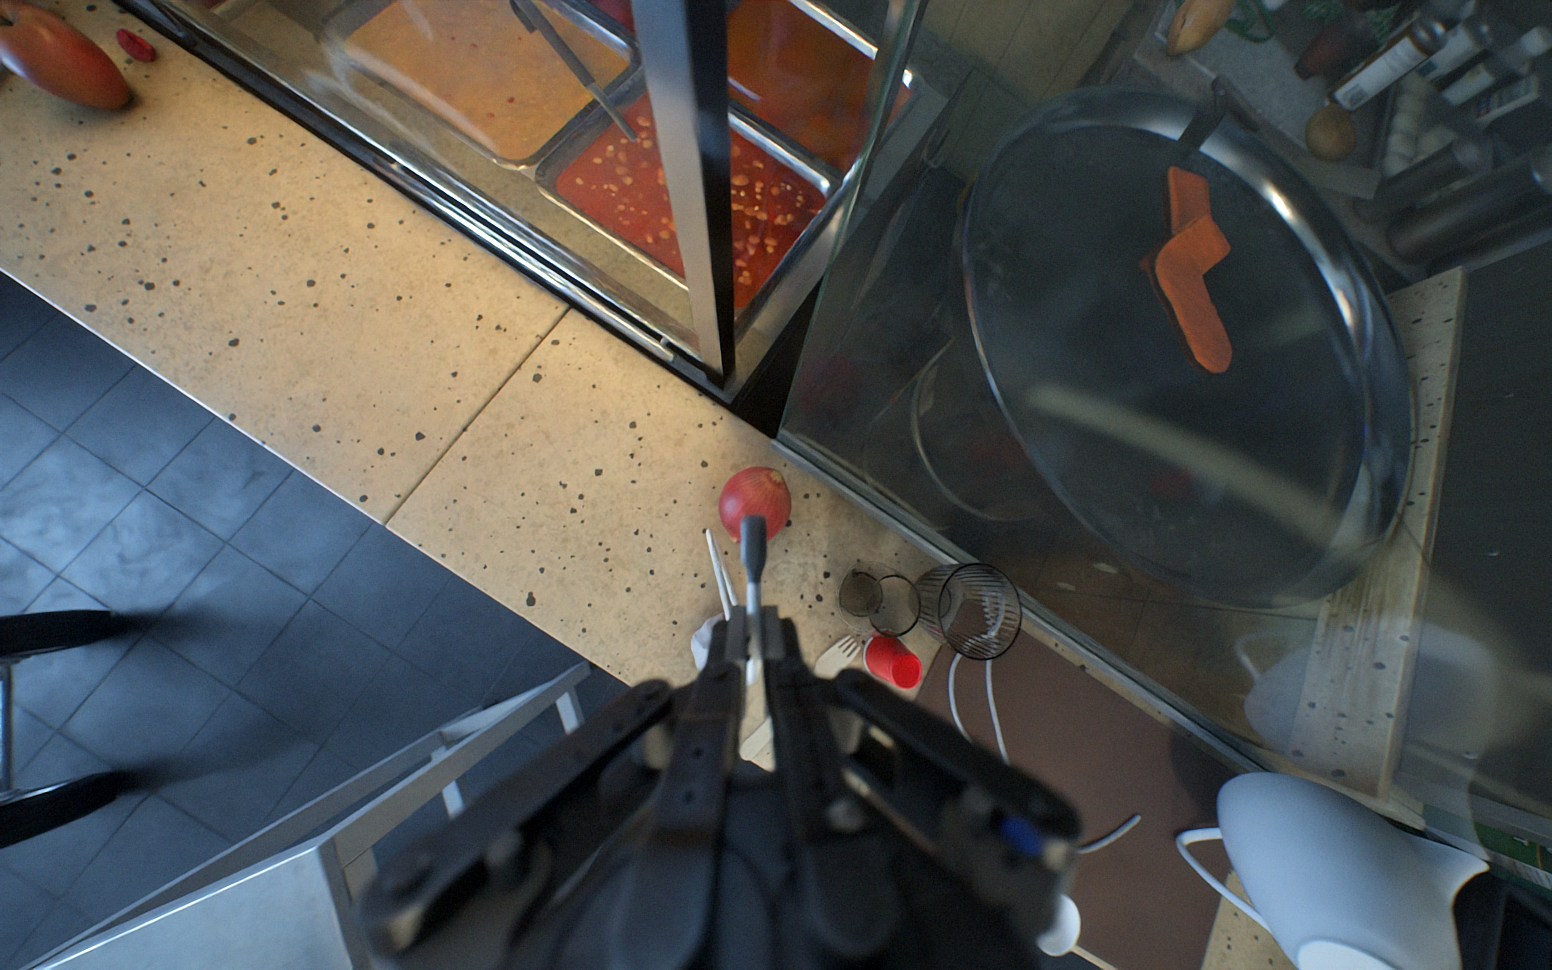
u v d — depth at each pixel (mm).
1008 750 383
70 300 316
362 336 350
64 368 991
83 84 315
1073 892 371
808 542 387
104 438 982
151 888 860
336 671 990
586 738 80
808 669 105
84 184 331
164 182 343
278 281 346
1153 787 401
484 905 57
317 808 579
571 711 885
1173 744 413
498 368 366
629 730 83
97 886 844
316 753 956
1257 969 391
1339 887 269
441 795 985
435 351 359
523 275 384
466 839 59
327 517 1041
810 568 383
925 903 54
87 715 890
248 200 352
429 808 976
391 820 432
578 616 344
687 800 65
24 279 313
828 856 53
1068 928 320
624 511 364
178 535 978
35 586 911
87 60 311
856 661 376
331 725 969
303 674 977
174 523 980
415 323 360
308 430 331
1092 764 394
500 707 863
